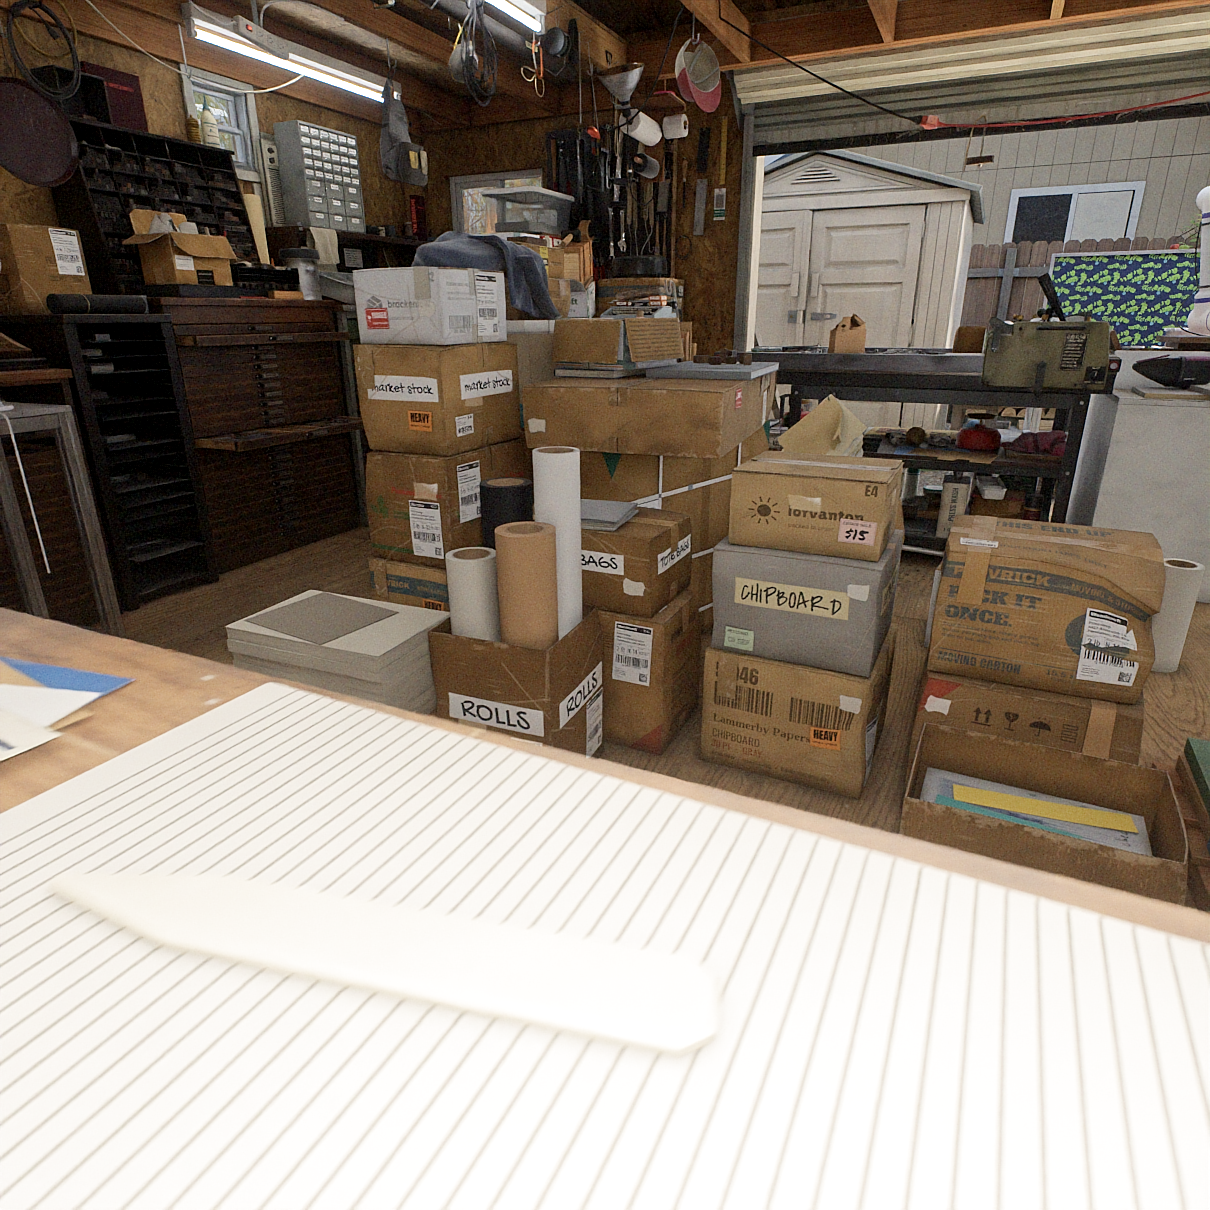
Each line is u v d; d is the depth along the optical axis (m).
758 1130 0.130
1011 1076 0.139
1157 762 1.882
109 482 2.746
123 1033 0.148
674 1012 0.146
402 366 1.929
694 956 0.165
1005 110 3.464
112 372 2.717
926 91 3.581
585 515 1.857
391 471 2.033
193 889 0.178
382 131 3.184
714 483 2.485
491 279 2.027
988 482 3.298
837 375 3.264
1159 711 2.122
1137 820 1.398
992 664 1.553
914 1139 0.128
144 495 2.986
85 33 2.990
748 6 3.837
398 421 1.988
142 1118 0.132
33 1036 0.147
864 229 5.115
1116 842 1.341
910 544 3.322
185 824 0.209
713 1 2.962
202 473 3.152
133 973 0.161
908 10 3.147
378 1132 0.130
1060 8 2.859
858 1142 0.128
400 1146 0.127
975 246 8.098
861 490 1.572
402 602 2.144
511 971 0.155
